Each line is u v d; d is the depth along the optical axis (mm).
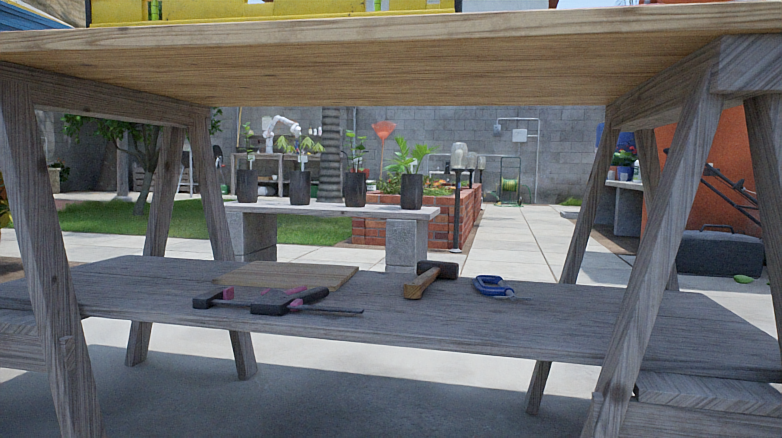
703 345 847
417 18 697
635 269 753
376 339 884
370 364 1673
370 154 10360
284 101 1413
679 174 682
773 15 609
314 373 1591
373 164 10366
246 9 757
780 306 712
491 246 4263
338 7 728
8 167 911
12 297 1045
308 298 1027
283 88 1172
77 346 974
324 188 6326
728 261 3190
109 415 1300
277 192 10866
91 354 1705
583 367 1689
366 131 10334
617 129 1247
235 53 811
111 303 1017
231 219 2433
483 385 1531
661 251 695
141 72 1004
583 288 1239
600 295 1173
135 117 1253
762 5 610
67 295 971
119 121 5488
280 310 950
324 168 6335
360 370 1622
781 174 657
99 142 11509
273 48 770
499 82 1026
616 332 764
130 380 1510
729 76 637
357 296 1115
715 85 647
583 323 954
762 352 820
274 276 1241
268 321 926
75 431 939
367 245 4194
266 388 1477
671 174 705
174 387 1470
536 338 863
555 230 5505
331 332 901
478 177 9946
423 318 963
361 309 951
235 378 1541
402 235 2263
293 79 1046
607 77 945
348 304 1049
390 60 838
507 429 1275
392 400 1419
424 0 702
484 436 1239
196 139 1489
